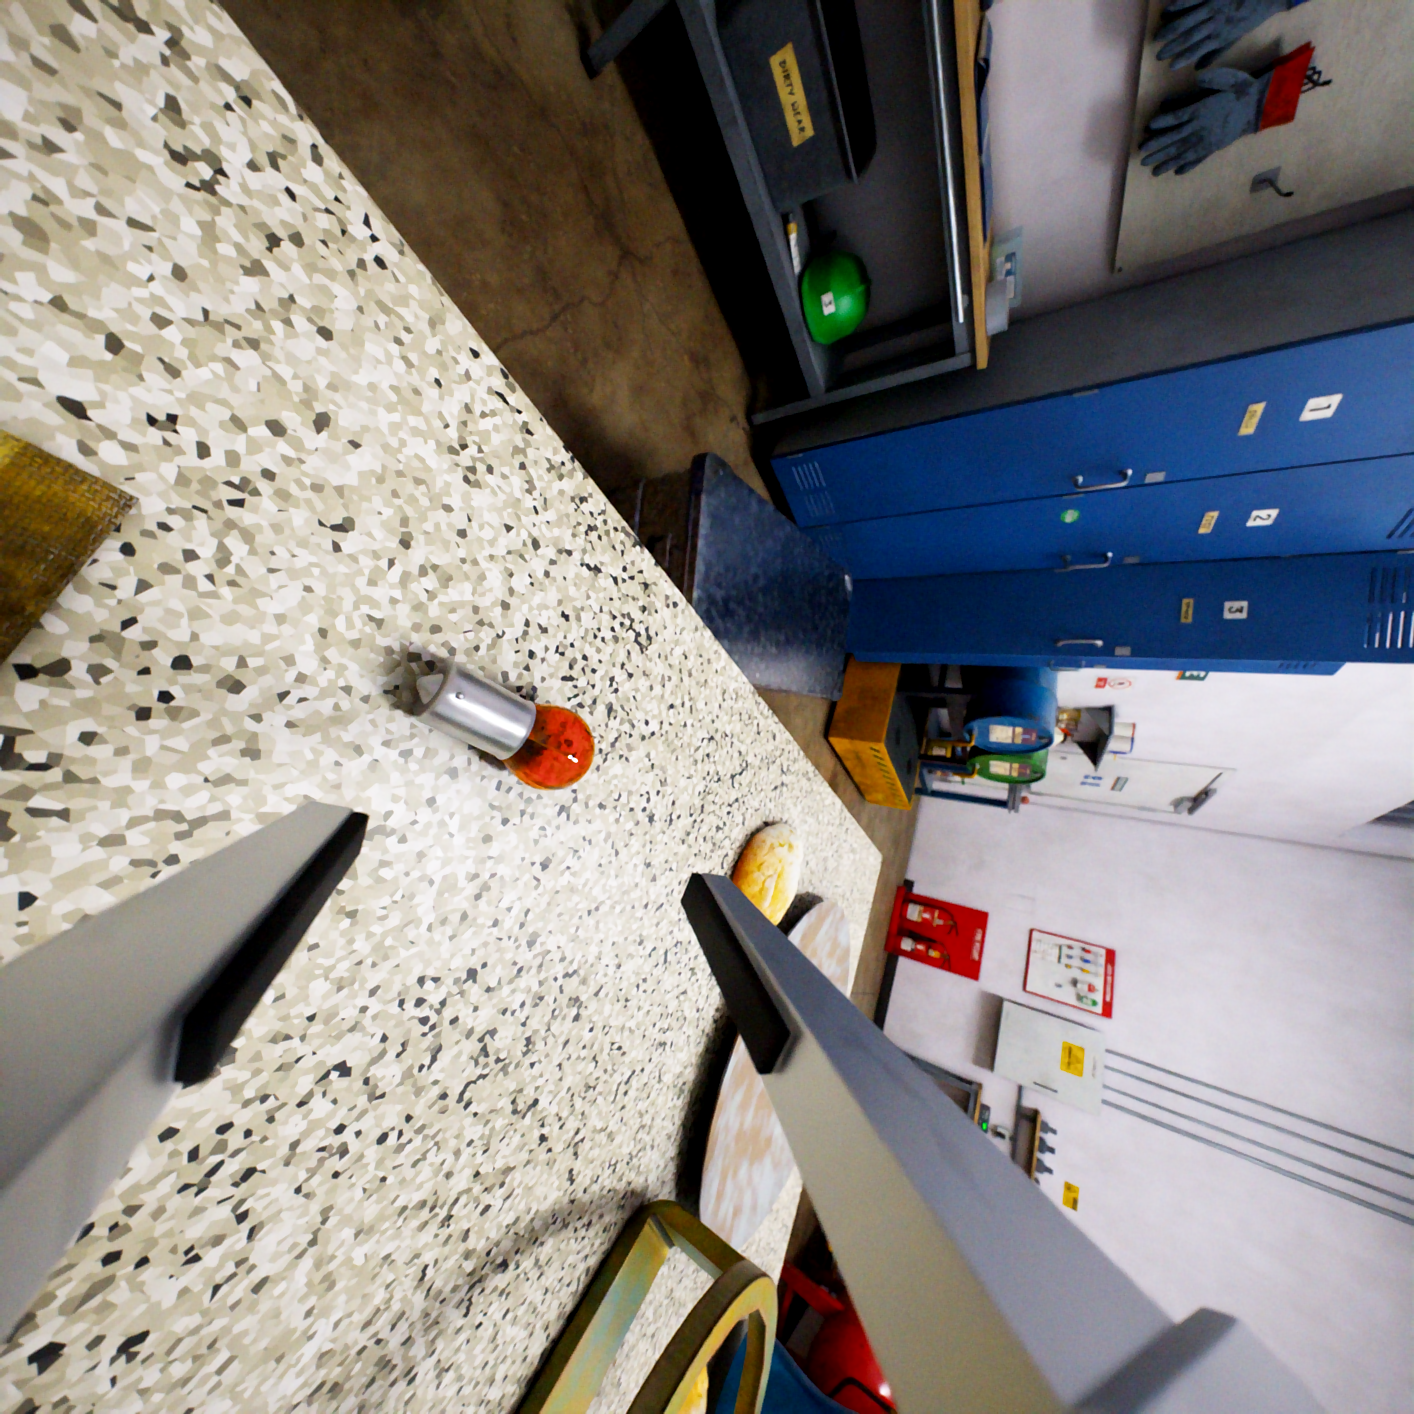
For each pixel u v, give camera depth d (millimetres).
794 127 904
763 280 1417
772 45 813
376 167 634
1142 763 3075
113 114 59
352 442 88
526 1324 142
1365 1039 2690
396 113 644
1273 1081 2793
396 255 90
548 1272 149
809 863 315
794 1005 50
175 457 69
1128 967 3421
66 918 63
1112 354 1044
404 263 92
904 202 1152
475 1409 128
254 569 78
